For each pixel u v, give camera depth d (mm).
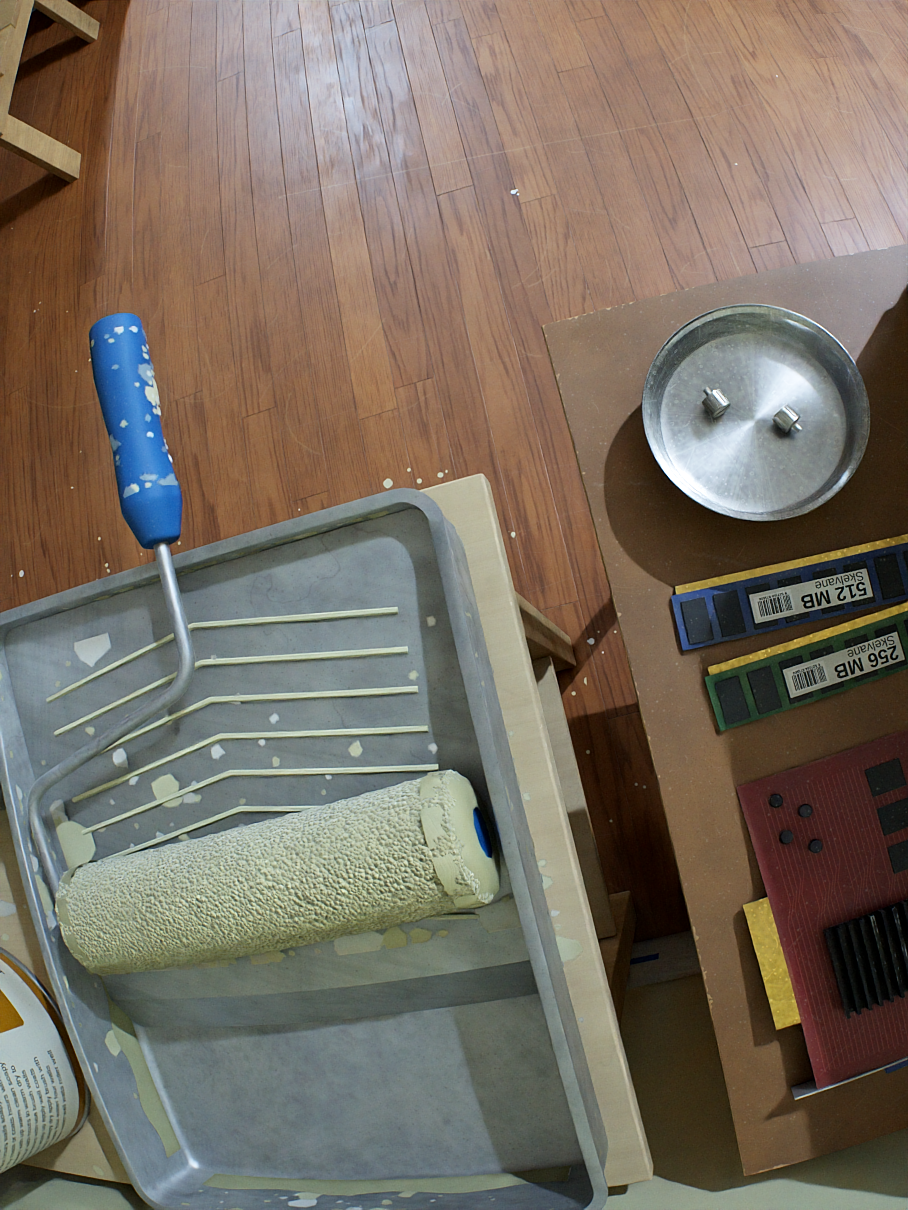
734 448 416
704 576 420
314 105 1259
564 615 1075
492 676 439
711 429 419
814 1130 366
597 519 432
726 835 400
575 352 447
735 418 418
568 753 818
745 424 417
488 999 418
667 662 417
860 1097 366
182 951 364
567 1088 347
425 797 360
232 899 356
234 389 1190
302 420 1166
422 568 409
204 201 1258
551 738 823
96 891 371
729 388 420
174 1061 435
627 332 445
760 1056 379
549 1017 354
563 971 412
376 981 409
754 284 439
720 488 414
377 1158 410
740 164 1137
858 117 1125
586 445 438
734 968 389
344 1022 427
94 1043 393
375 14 1280
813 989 371
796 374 417
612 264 1138
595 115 1181
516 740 441
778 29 1168
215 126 1285
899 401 419
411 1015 423
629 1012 780
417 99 1230
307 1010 423
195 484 1175
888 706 398
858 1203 321
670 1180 416
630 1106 402
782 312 406
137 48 1367
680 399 423
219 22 1340
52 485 1216
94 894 370
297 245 1214
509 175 1182
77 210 1305
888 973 363
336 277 1194
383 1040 422
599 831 1029
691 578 421
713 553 421
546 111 1193
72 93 1376
